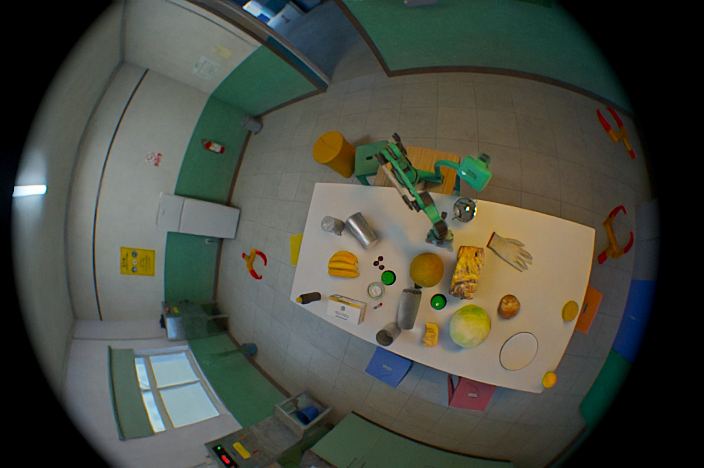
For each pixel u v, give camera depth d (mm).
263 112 3216
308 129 2468
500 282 602
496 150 1174
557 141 793
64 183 706
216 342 2749
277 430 1316
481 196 1255
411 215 865
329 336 1907
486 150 1228
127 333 1687
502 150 1141
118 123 1351
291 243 1734
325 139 1710
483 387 718
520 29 415
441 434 1025
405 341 799
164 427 798
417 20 885
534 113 903
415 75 1624
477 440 787
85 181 1130
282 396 2061
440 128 1472
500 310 557
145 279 2294
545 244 492
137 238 2126
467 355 623
